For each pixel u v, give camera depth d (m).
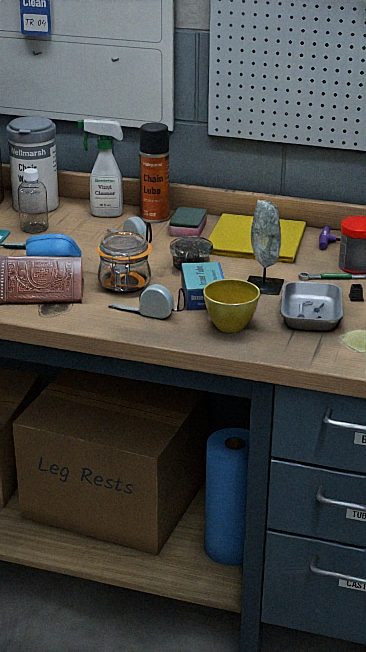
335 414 1.780
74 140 2.372
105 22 2.204
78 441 2.168
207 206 2.317
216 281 1.870
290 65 2.130
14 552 2.239
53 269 1.952
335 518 1.883
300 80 2.138
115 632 2.288
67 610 2.346
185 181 2.338
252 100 2.188
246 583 2.037
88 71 2.267
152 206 2.263
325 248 2.158
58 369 2.694
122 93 2.268
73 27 2.230
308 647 2.252
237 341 1.820
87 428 2.200
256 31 2.117
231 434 2.150
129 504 2.194
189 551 2.246
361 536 1.885
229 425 2.616
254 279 2.033
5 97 2.357
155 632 2.289
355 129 2.152
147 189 2.247
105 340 1.828
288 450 1.844
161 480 2.158
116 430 2.194
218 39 2.149
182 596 2.133
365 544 1.891
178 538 2.283
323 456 1.828
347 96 2.125
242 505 2.131
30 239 1.989
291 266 2.091
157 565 2.206
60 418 2.232
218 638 2.274
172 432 2.189
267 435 1.857
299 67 2.126
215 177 2.312
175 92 2.246
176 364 1.807
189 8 2.151
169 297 1.870
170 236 2.218
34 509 2.312
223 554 2.196
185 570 2.193
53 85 2.308
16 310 1.917
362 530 1.878
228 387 1.840
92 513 2.248
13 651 2.236
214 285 1.870
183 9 2.155
